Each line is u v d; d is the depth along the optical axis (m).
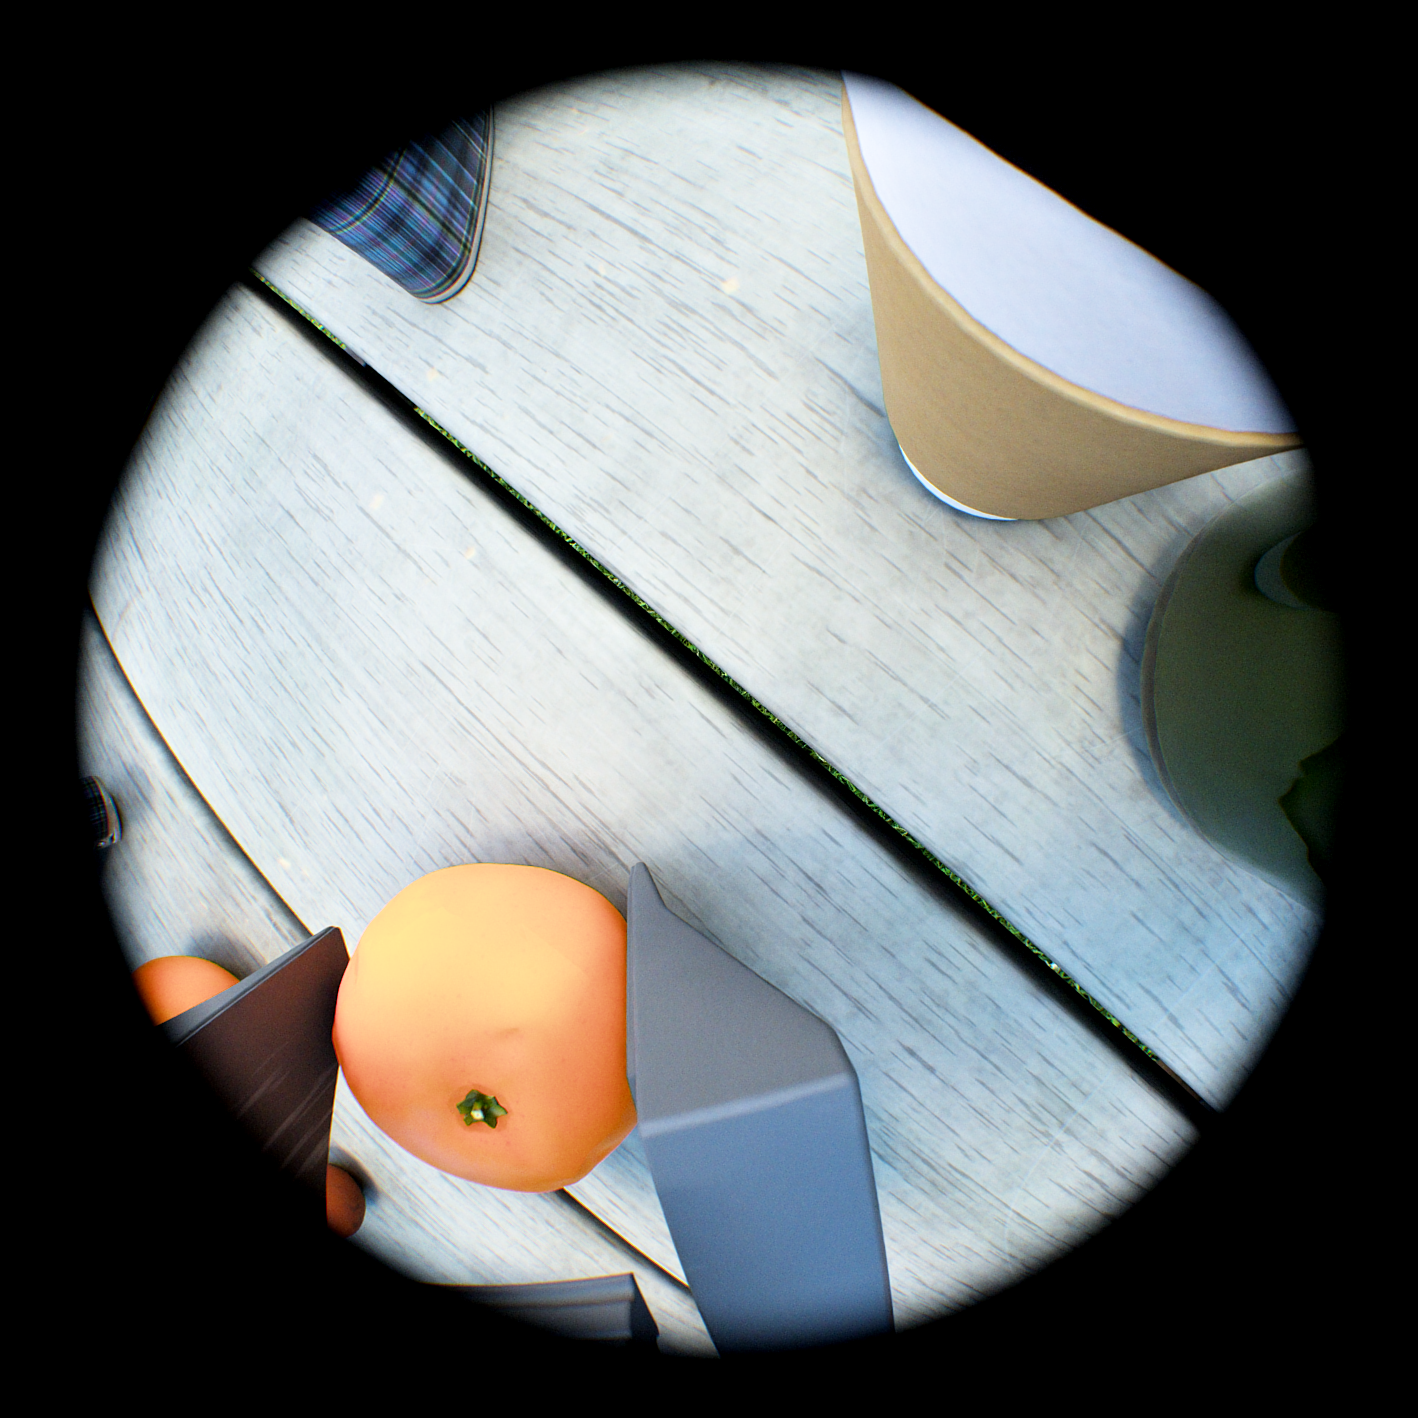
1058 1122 0.116
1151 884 0.108
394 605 0.140
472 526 0.133
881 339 0.067
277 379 0.144
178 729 0.163
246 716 0.155
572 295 0.123
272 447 0.146
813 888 0.123
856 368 0.112
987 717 0.112
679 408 0.120
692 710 0.126
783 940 0.126
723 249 0.115
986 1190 0.120
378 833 0.147
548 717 0.133
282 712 0.151
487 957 0.096
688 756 0.127
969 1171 0.121
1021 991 0.116
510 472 0.130
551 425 0.127
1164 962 0.108
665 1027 0.061
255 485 0.148
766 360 0.115
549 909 0.106
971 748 0.114
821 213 0.110
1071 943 0.112
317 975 0.106
